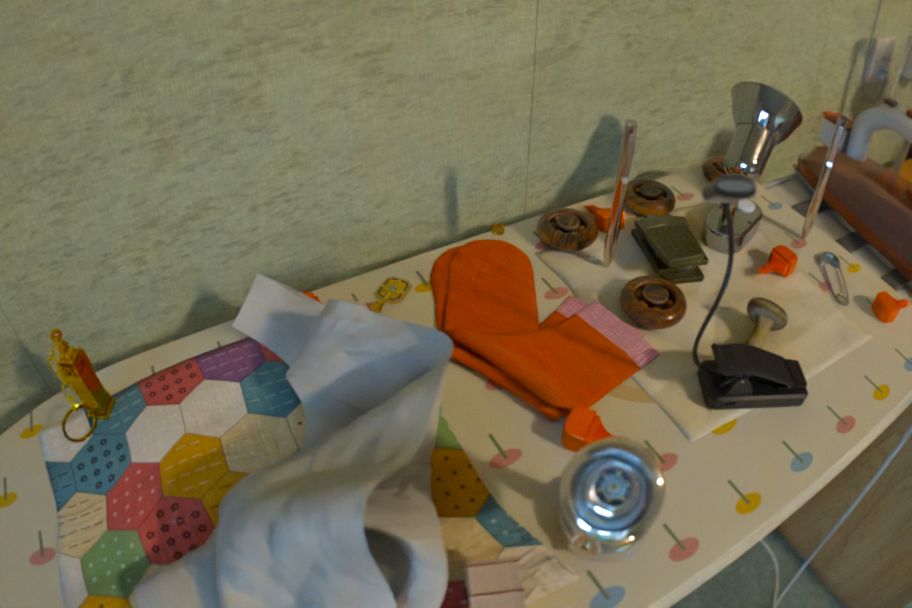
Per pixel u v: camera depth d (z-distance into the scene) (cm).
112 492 37.1
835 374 45.8
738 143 52.3
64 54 35.5
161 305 52.7
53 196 41.2
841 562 108.4
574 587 34.1
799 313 50.9
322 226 57.0
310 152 51.7
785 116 50.7
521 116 60.6
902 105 103.6
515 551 35.8
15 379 47.8
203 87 43.2
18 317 44.9
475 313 50.2
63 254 44.4
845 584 108.2
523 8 52.9
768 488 38.5
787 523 122.2
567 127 64.5
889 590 96.4
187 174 46.9
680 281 53.4
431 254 56.2
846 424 42.1
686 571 34.5
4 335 44.9
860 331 49.2
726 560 35.9
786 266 53.4
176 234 49.5
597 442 28.1
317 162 52.7
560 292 52.7
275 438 41.4
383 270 54.6
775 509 37.3
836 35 78.3
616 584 34.1
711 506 37.8
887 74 88.0
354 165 54.8
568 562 35.3
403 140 55.7
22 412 50.1
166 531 35.5
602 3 56.5
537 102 60.5
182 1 38.2
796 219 61.8
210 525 36.2
